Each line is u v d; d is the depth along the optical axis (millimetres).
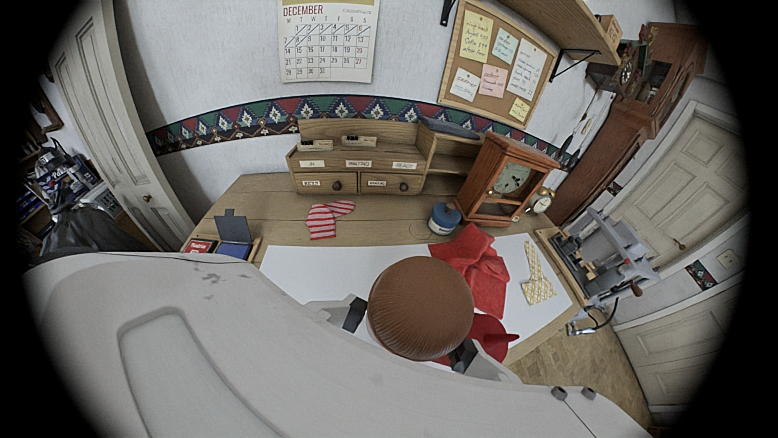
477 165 356
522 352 174
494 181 306
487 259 316
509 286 283
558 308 227
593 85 284
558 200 779
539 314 225
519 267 321
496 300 256
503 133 505
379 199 469
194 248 237
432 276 72
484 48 285
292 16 205
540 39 231
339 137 465
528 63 293
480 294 268
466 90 384
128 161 185
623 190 615
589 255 442
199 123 327
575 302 229
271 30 219
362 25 251
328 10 212
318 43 269
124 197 238
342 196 463
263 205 398
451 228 365
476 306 249
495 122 473
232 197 406
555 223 801
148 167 230
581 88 312
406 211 442
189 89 240
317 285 263
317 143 392
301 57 287
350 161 391
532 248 368
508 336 68
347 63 318
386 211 434
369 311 80
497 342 73
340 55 301
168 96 219
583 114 358
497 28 236
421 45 300
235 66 255
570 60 248
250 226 337
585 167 564
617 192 679
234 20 166
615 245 301
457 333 56
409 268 79
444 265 82
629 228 293
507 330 210
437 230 378
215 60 220
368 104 418
